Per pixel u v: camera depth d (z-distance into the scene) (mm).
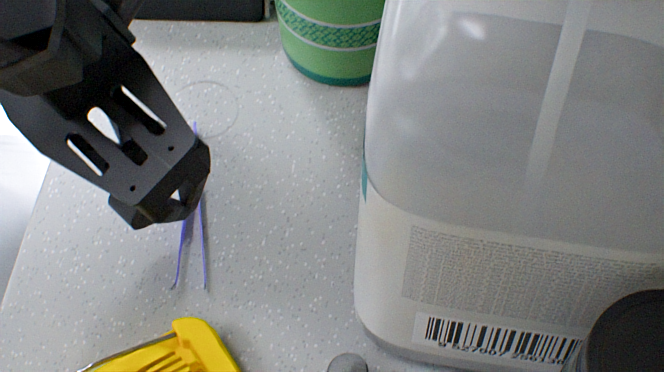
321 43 706
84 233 690
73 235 689
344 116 736
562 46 443
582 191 475
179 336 639
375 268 574
